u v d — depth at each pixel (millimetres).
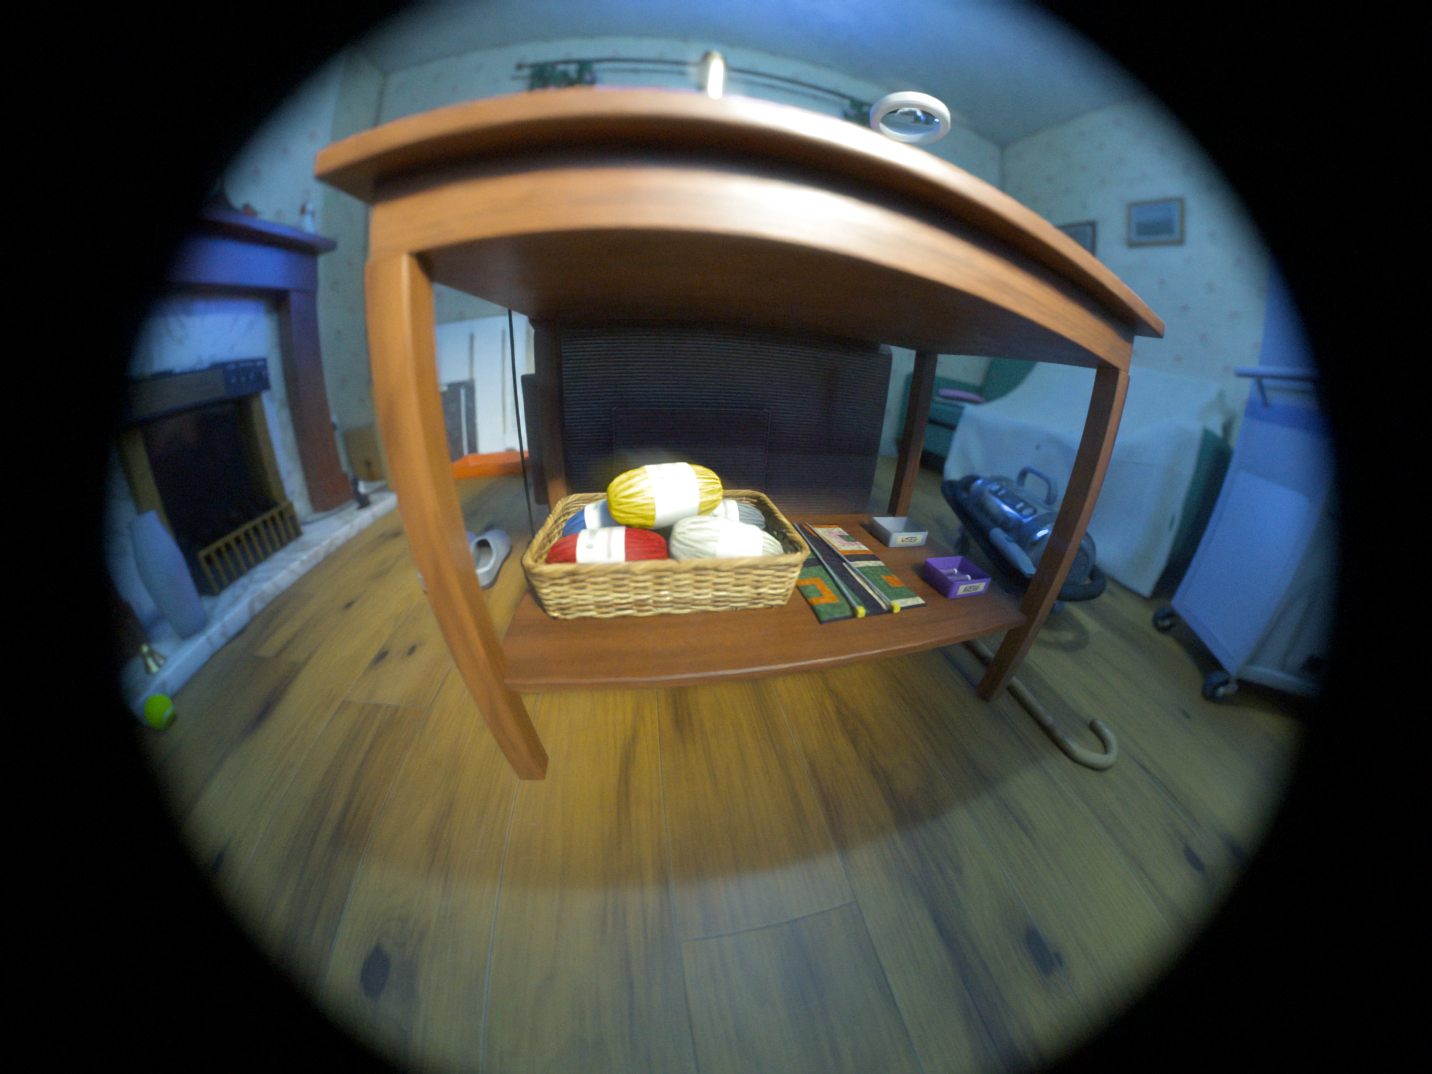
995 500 837
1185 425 602
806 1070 122
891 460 2245
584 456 706
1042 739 420
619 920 246
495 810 328
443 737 400
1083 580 597
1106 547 914
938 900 252
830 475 823
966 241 198
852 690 548
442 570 239
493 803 335
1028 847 279
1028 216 165
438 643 565
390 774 326
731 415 686
